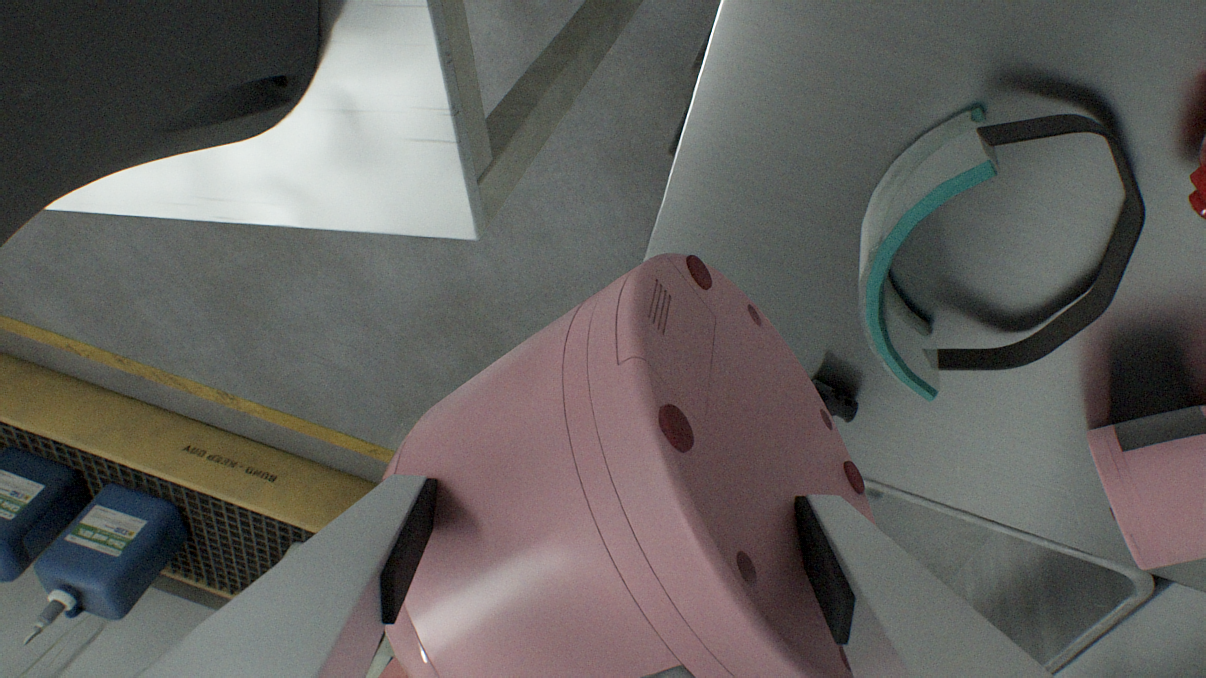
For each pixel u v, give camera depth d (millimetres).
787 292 528
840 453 185
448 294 1842
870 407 571
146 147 448
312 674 92
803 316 537
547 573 130
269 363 2160
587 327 142
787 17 421
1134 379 504
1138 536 470
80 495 2420
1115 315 480
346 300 1936
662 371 131
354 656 106
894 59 421
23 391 2362
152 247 1990
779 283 525
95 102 389
